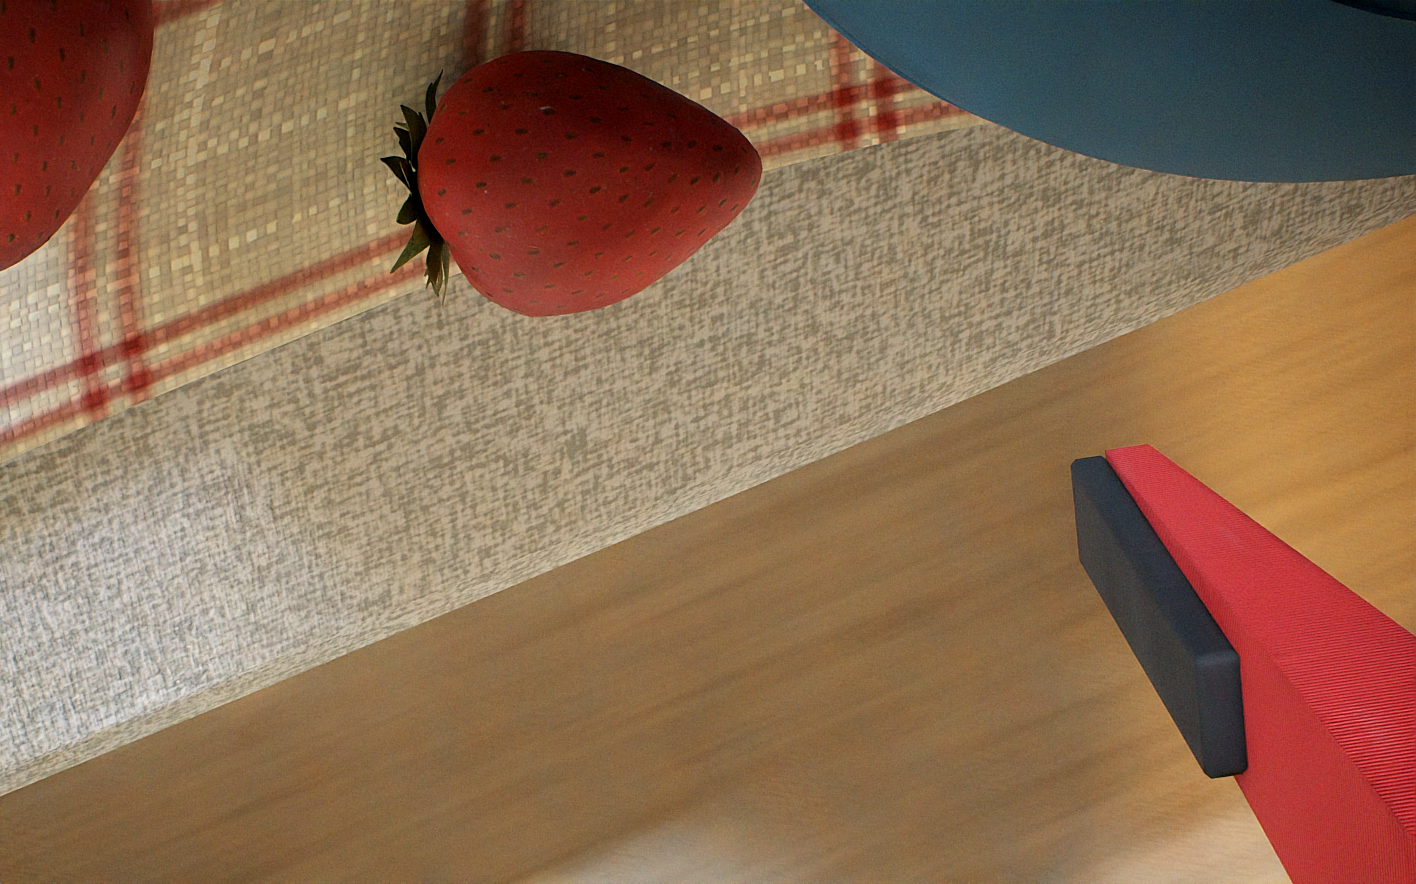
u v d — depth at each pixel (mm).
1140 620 163
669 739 426
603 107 269
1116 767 418
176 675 320
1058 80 236
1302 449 453
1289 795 143
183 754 429
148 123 273
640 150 270
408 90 283
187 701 325
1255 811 151
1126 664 430
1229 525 162
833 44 302
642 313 317
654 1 290
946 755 421
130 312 285
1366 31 246
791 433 339
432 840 417
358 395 307
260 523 312
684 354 323
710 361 326
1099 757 420
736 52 298
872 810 416
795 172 314
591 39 289
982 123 318
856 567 444
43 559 302
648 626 439
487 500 324
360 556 321
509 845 416
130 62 241
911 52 233
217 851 418
